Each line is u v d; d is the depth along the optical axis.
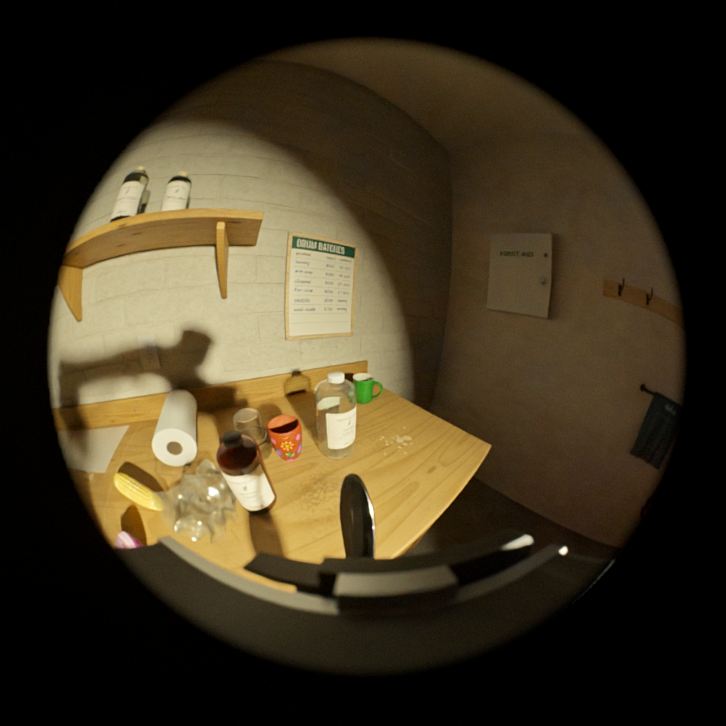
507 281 0.780
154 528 0.097
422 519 0.250
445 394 1.376
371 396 0.671
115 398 0.251
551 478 0.680
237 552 0.145
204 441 0.356
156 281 0.305
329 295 0.686
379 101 0.433
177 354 0.404
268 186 0.419
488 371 1.075
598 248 0.383
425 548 0.677
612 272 0.353
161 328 0.351
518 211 0.694
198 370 0.460
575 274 0.542
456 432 0.507
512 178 0.627
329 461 0.387
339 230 0.634
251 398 0.584
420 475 0.356
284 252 0.542
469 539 0.683
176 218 0.189
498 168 0.663
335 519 0.248
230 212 0.258
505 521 0.733
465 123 0.515
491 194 0.785
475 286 1.065
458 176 0.909
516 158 0.532
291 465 0.358
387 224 0.760
